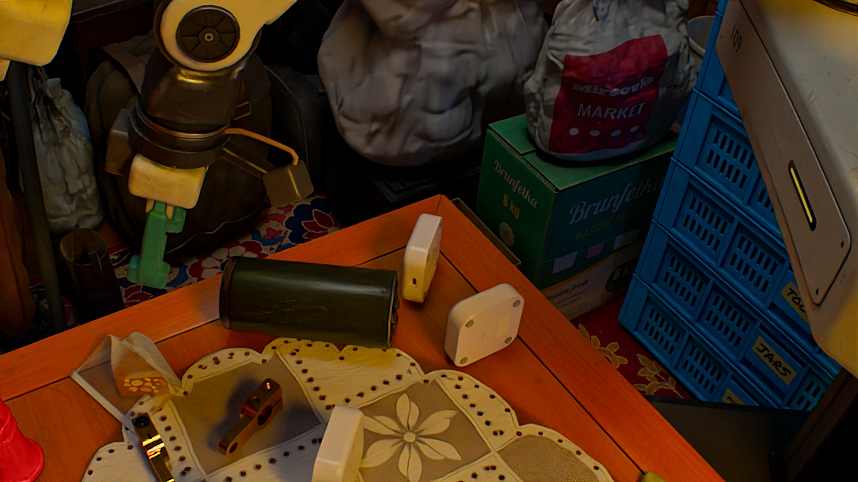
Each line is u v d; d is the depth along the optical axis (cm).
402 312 74.1
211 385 66.1
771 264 106.4
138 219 134.8
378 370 68.4
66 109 142.1
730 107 103.1
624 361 135.9
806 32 49.6
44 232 107.4
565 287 134.1
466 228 83.7
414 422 64.4
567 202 117.8
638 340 139.8
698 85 106.9
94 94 129.7
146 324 70.7
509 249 132.0
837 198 37.4
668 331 131.1
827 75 44.9
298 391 66.4
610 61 105.1
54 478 57.6
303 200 164.0
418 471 60.8
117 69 128.2
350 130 131.9
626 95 109.2
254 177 146.3
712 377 124.7
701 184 113.0
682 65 115.0
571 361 70.6
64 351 67.4
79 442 60.5
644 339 137.2
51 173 137.9
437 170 141.3
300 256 78.9
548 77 111.1
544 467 61.7
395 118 127.6
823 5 54.1
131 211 134.2
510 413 65.4
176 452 60.5
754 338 113.0
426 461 61.9
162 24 41.8
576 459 62.7
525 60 133.8
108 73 128.2
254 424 61.1
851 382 76.1
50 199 140.8
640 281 132.3
